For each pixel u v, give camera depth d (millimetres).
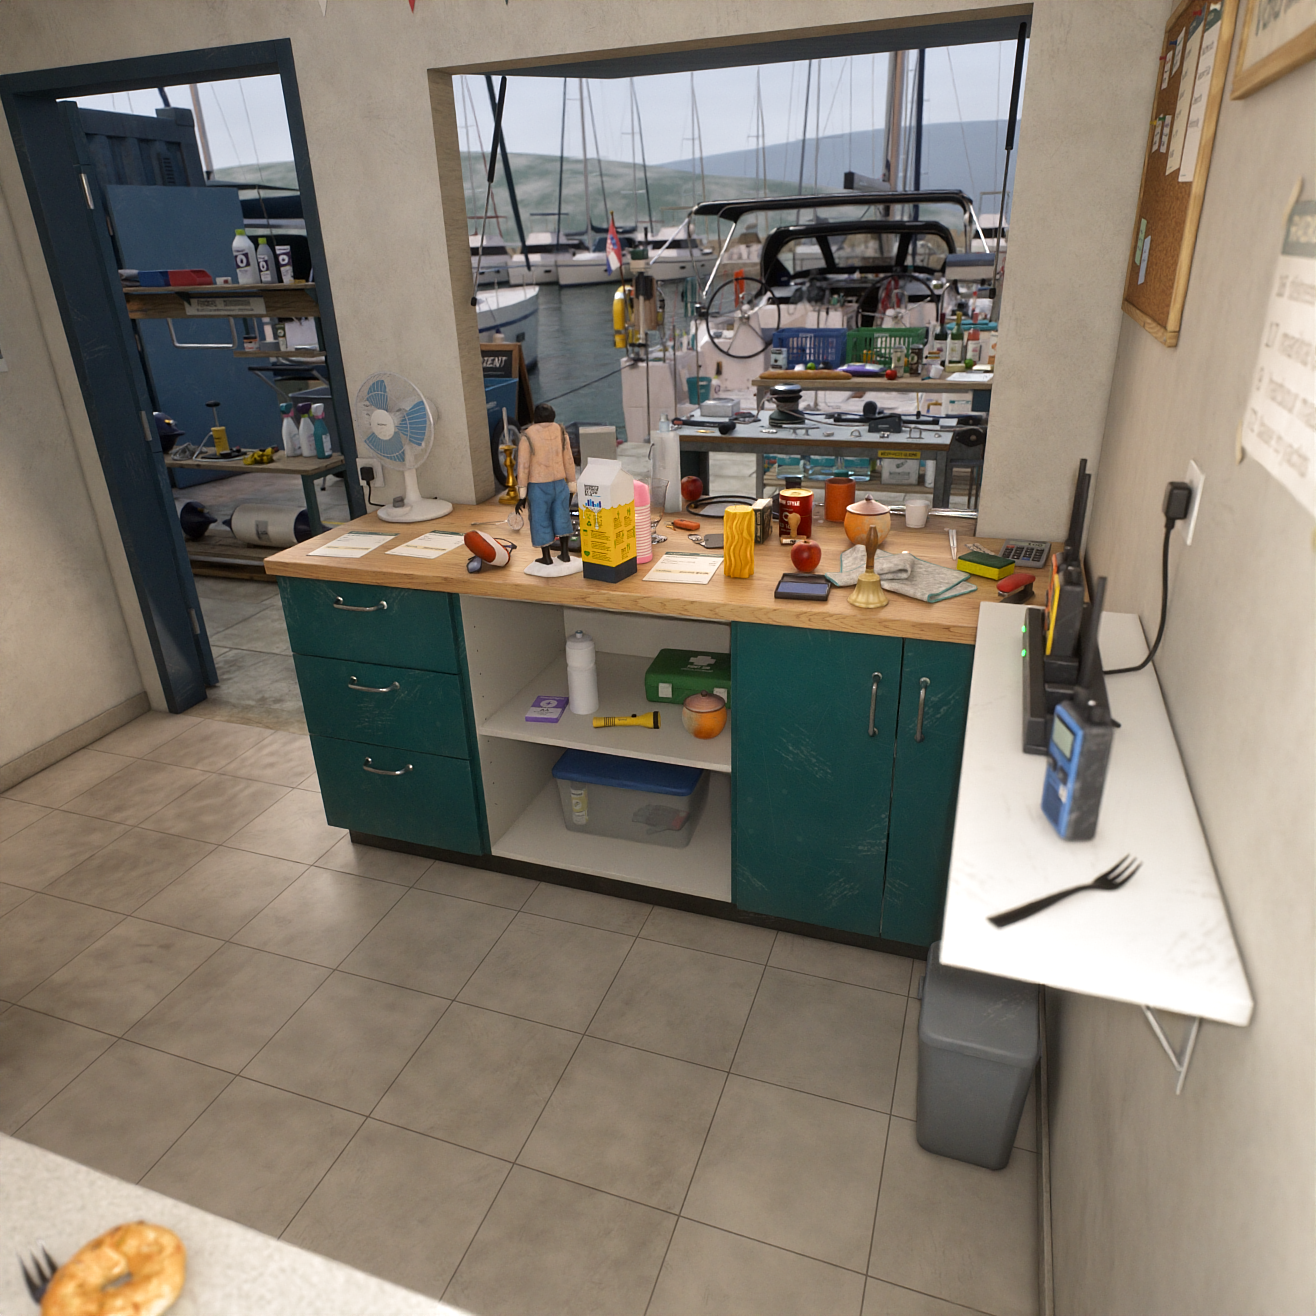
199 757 3257
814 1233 1631
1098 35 1844
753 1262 1589
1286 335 794
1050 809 885
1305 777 641
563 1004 2142
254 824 2862
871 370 5183
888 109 13818
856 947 2280
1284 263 825
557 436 2036
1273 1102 632
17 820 2929
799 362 5785
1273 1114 629
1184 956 729
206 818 2902
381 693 2390
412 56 2310
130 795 3042
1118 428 1867
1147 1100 987
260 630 4338
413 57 2310
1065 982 728
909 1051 1986
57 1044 2085
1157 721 1072
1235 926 757
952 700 1874
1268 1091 643
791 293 12407
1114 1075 1175
